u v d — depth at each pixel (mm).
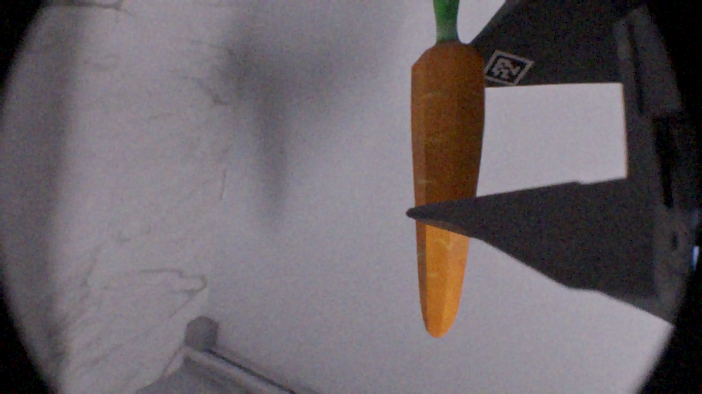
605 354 229
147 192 277
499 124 265
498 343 262
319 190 325
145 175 272
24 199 181
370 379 302
